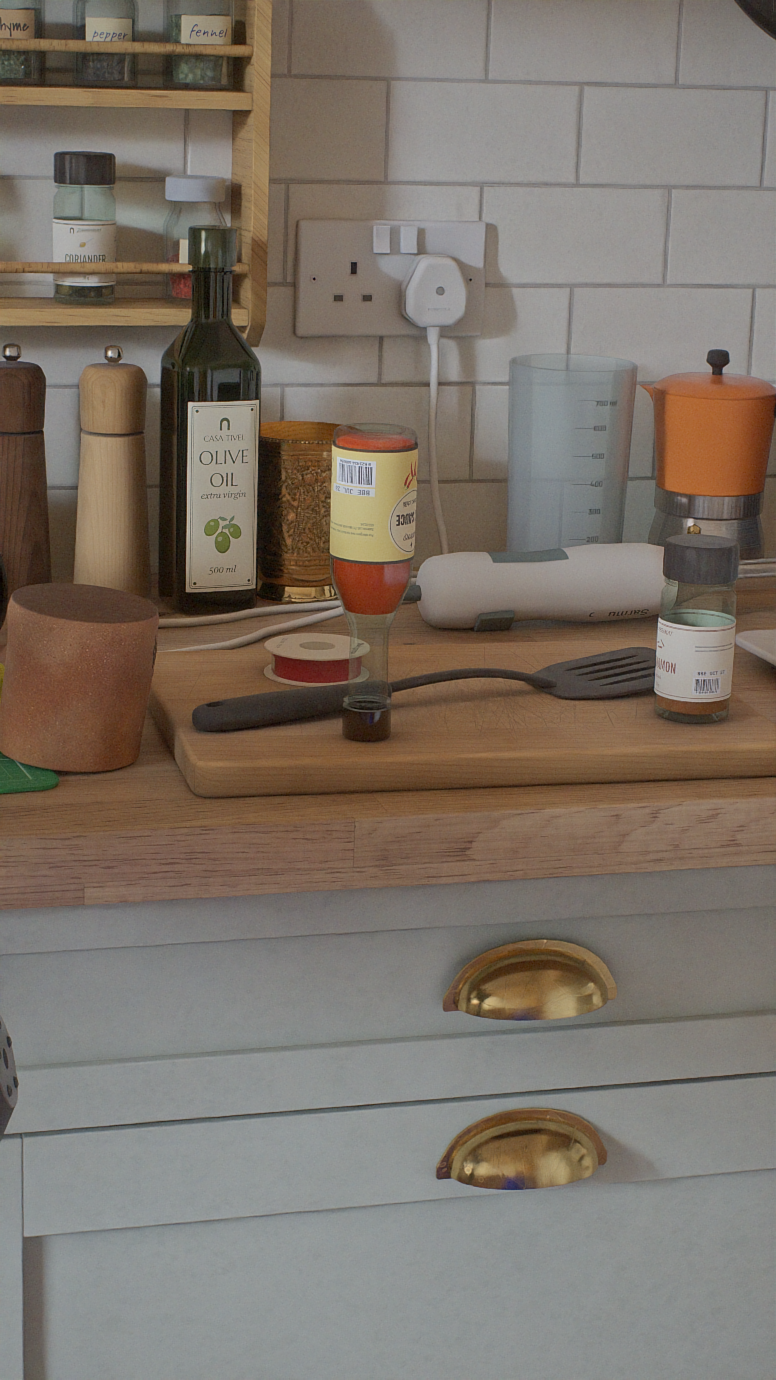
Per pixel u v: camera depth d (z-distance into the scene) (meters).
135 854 1.344
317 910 1.422
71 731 1.418
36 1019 1.404
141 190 1.865
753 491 1.940
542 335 1.973
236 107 1.797
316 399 1.939
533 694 1.553
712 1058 1.513
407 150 1.909
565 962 1.456
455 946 1.459
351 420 1.951
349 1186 1.472
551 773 1.438
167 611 1.817
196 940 1.408
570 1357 1.550
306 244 1.898
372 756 1.415
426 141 1.911
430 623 1.785
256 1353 1.493
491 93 1.914
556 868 1.410
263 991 1.435
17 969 1.393
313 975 1.440
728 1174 1.546
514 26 1.906
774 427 2.043
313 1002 1.445
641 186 1.963
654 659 1.605
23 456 1.802
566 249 1.960
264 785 1.401
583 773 1.443
